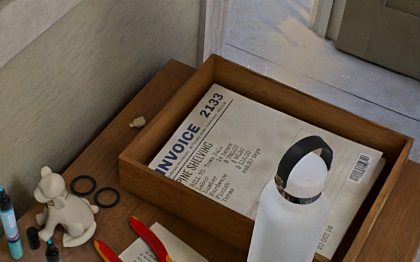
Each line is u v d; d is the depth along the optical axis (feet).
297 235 2.404
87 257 2.993
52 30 2.935
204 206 2.988
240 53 8.253
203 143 3.360
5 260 2.964
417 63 7.926
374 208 2.986
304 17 8.776
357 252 2.967
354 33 8.094
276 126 3.465
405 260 3.076
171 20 3.941
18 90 2.890
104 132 3.477
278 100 3.536
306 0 9.011
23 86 2.910
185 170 3.242
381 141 3.353
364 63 8.253
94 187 3.223
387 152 3.378
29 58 2.869
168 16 3.885
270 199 2.422
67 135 3.402
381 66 8.233
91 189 3.213
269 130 3.444
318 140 2.251
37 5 2.680
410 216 3.238
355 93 7.902
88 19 3.151
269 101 3.574
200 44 4.425
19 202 3.258
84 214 2.991
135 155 3.197
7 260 2.965
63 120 3.310
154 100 3.647
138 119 3.516
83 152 3.384
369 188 3.232
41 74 2.991
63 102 3.244
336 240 3.022
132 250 3.023
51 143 3.297
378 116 7.677
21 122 3.003
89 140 3.629
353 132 3.410
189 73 3.801
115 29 3.406
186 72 3.805
